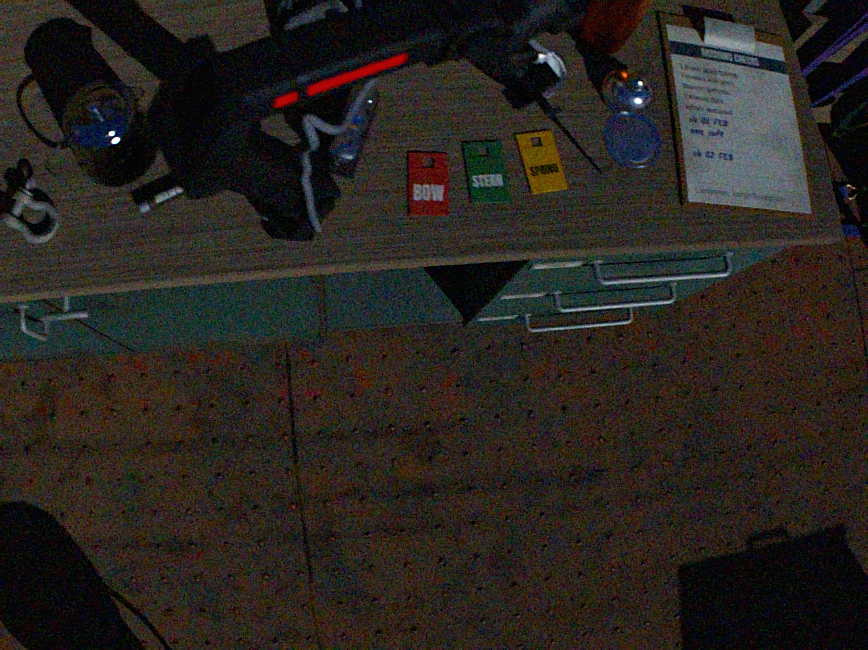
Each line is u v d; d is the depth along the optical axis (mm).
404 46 616
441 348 1797
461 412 1778
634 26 997
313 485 1709
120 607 1598
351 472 1725
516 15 686
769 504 1831
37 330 1266
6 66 965
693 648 1743
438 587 1702
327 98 1012
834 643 1787
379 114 1017
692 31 1101
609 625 1732
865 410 1912
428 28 625
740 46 1104
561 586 1736
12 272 919
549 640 1711
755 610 1778
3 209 931
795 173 1080
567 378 1822
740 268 1373
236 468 1694
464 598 1705
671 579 1769
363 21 606
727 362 1880
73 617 1576
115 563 1616
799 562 1815
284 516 1688
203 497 1672
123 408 1682
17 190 907
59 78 972
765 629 1773
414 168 1007
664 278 1211
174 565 1635
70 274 930
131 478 1657
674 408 1842
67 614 1575
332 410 1743
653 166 1054
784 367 1899
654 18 1101
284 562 1670
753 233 1057
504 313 1611
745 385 1876
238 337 1566
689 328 1882
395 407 1762
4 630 1540
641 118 926
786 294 1935
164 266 948
